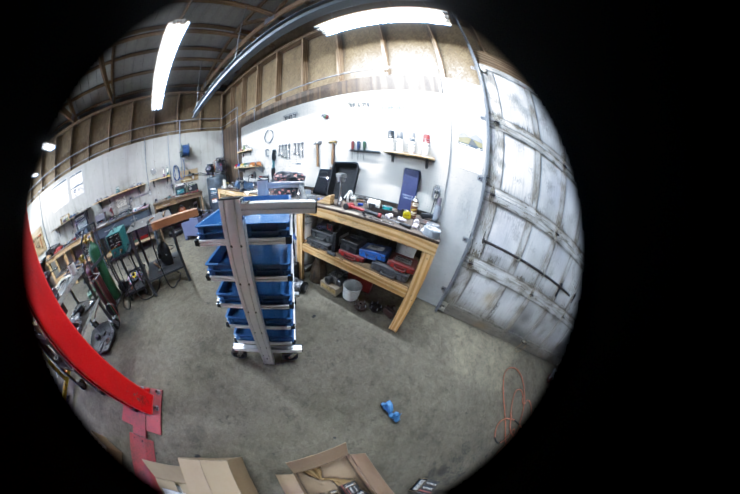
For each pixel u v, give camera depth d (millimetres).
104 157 1424
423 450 321
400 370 971
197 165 3367
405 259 1278
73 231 1189
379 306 1570
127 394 360
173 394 693
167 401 620
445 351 1005
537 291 432
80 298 1015
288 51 1478
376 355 1132
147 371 764
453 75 515
